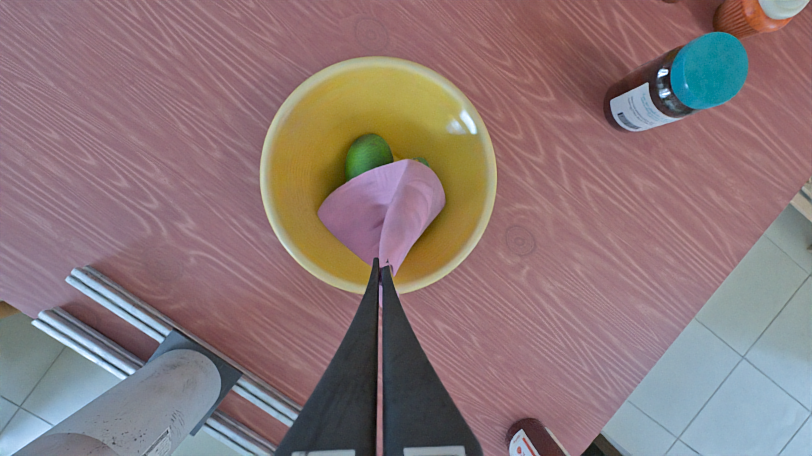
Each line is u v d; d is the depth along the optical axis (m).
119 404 0.273
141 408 0.279
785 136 0.441
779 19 0.371
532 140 0.414
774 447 1.358
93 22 0.363
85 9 0.361
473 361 0.435
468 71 0.400
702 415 1.318
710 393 1.311
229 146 0.386
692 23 0.416
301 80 0.385
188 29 0.371
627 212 0.433
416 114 0.340
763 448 1.355
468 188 0.338
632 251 0.439
